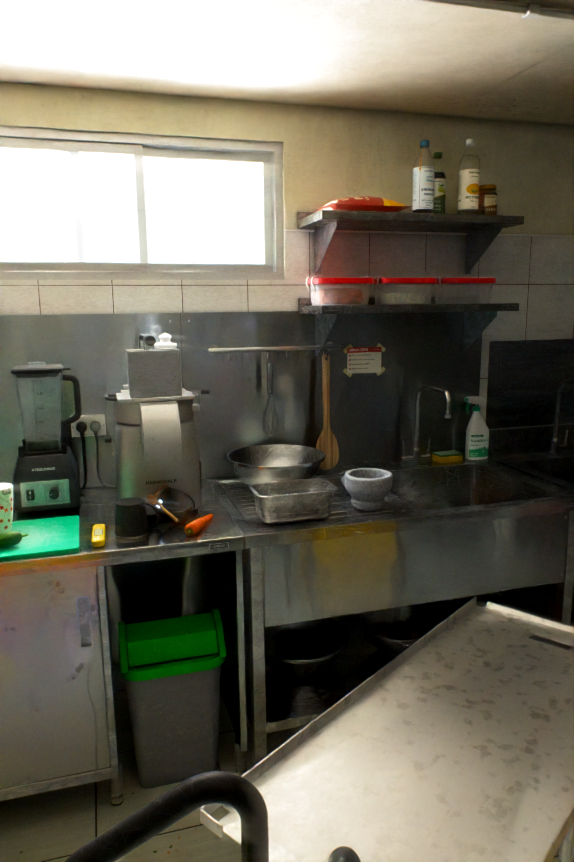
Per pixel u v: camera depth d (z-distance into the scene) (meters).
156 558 1.812
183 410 2.037
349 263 2.538
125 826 0.641
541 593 2.971
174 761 2.064
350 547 2.003
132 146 2.275
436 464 2.693
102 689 1.873
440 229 2.539
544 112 2.507
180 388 2.012
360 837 0.745
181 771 2.081
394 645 2.315
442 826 0.759
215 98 2.291
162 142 2.287
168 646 2.003
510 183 2.671
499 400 2.844
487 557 2.155
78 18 1.650
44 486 2.081
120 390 2.372
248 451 2.469
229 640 2.109
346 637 2.312
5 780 1.841
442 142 2.556
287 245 2.457
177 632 2.030
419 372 2.699
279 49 1.864
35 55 1.885
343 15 1.653
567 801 0.795
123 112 2.216
